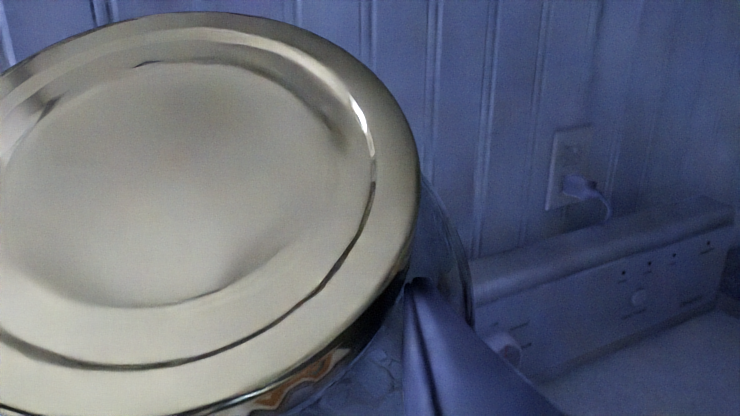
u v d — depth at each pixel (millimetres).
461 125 703
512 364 672
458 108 691
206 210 85
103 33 105
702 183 1000
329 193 87
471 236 776
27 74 99
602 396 738
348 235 83
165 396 69
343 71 101
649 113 865
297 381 73
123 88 98
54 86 98
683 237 818
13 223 83
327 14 574
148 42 105
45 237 81
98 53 103
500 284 669
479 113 709
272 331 74
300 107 97
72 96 97
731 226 850
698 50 869
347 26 588
